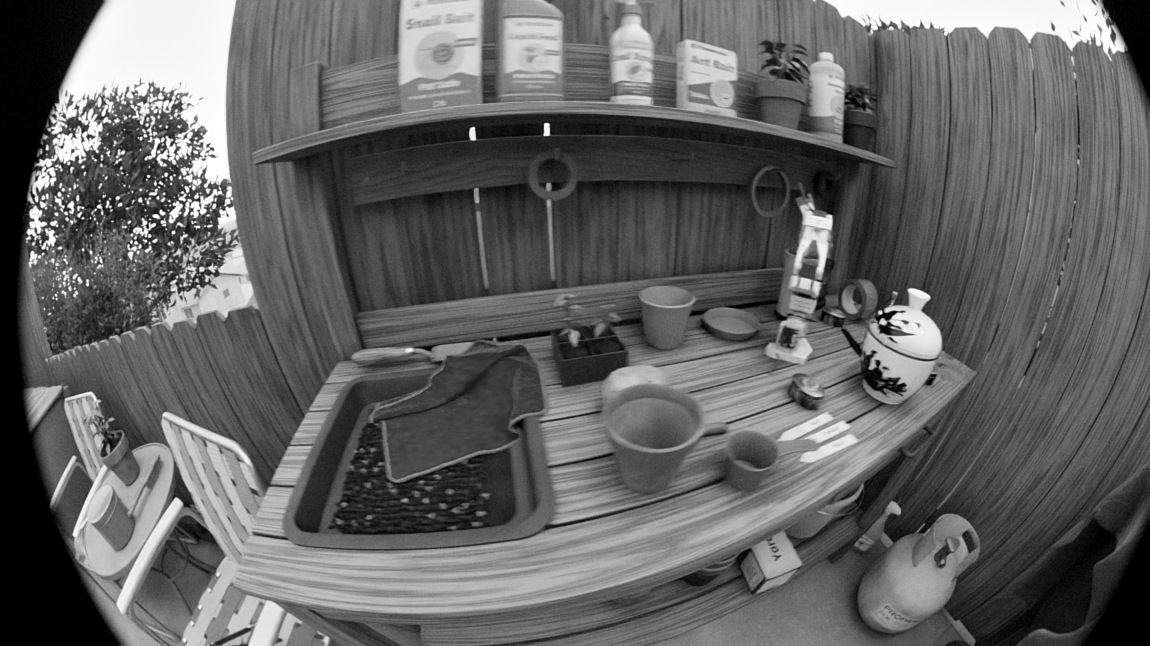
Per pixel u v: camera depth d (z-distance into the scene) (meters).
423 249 0.643
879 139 0.829
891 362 0.425
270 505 0.267
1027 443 0.398
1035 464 0.355
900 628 0.466
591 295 0.727
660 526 0.322
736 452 0.393
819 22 0.636
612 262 0.779
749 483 0.344
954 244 0.652
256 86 0.370
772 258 0.909
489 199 0.644
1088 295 0.232
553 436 0.451
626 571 0.274
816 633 0.638
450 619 0.272
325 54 0.410
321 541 0.248
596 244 0.751
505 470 0.443
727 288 0.825
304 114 0.397
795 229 0.893
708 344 0.677
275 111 0.415
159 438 0.494
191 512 0.348
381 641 0.320
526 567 0.275
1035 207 0.367
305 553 0.230
